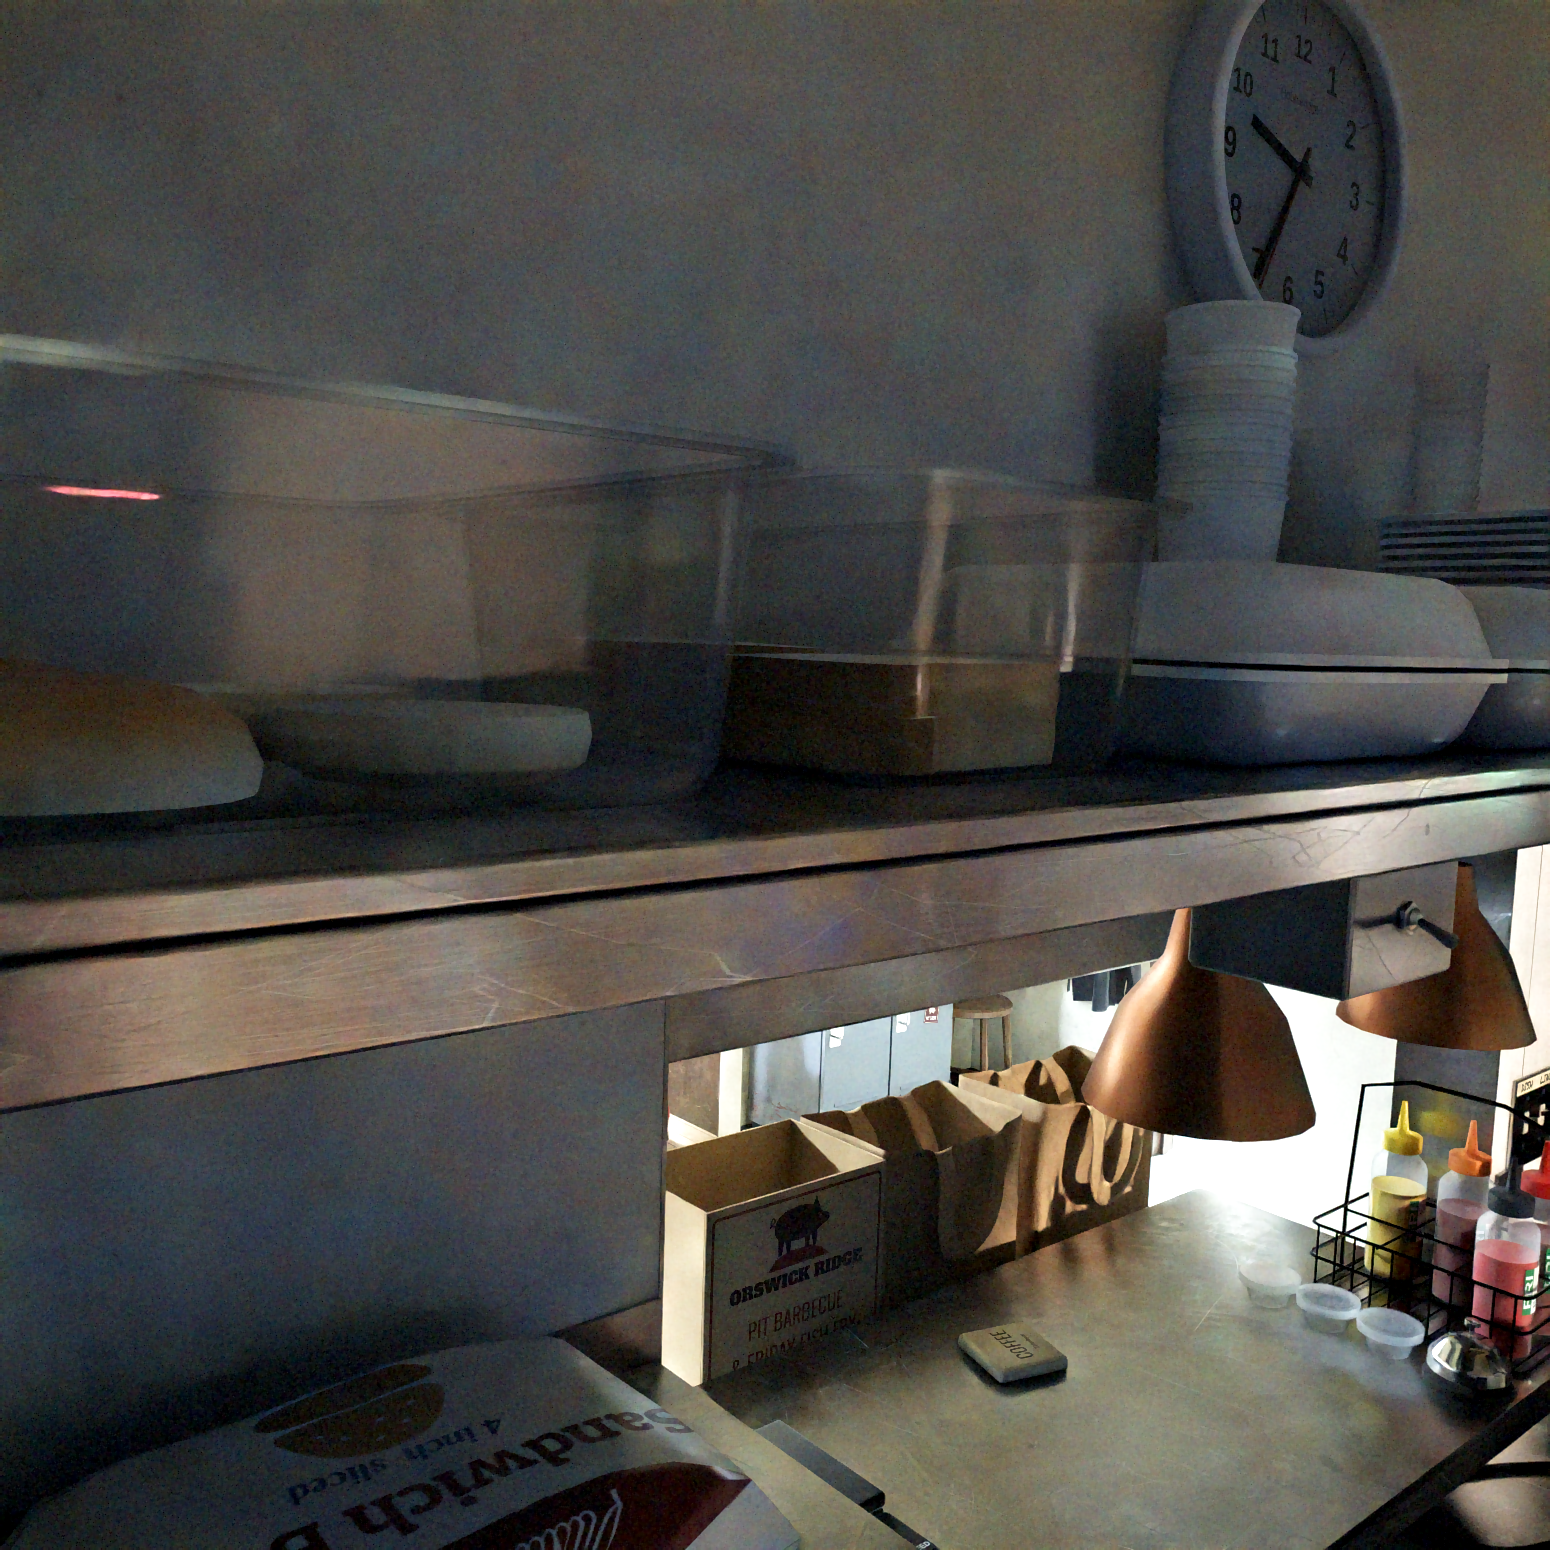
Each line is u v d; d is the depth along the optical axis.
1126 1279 1.667
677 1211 1.497
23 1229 0.635
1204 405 0.999
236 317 0.655
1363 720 0.608
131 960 0.265
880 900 0.391
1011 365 0.995
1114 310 1.062
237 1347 0.704
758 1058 4.845
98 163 0.612
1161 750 0.604
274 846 0.315
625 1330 0.853
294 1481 0.582
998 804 0.437
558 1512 0.566
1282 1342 1.527
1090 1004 5.175
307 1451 0.604
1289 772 0.579
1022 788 0.485
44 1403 0.648
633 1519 0.573
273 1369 0.717
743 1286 1.500
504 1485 0.585
